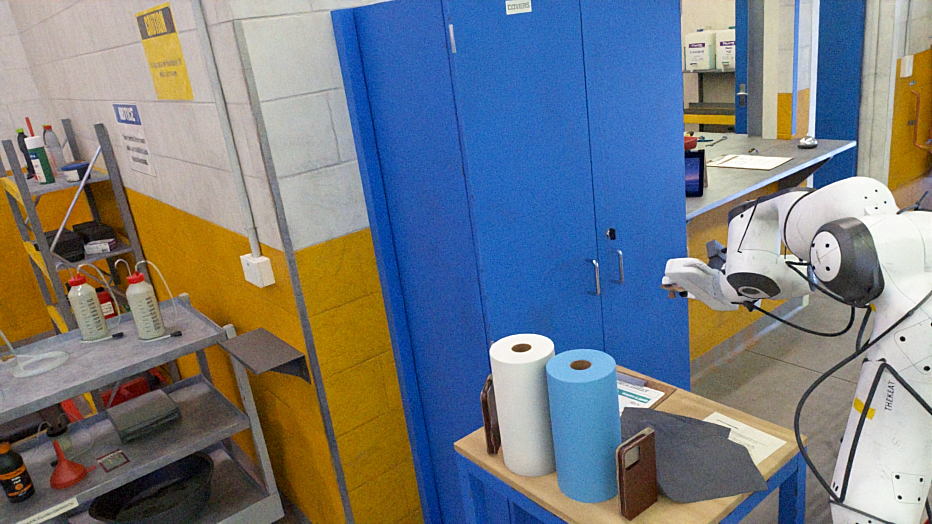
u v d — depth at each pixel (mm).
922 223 916
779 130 3485
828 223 944
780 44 3351
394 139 1873
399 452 2264
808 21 3349
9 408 1985
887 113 4088
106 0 2531
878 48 4016
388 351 2162
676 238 2236
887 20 3937
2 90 4364
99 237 3461
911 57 4066
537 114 1762
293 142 1843
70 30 3158
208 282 2626
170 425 2446
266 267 2011
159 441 2352
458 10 1556
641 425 1513
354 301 2052
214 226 2343
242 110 1826
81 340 2415
